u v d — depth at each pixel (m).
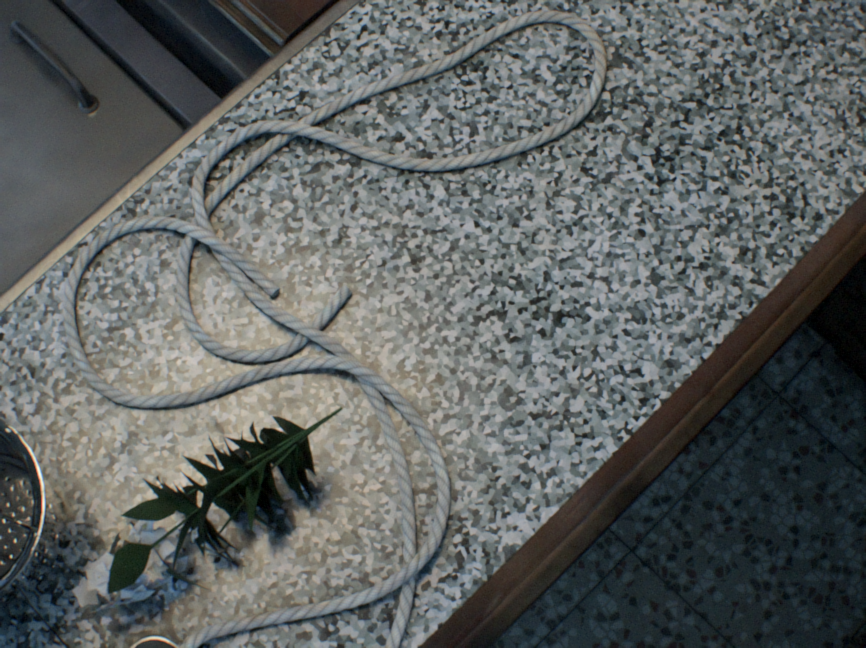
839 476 2.040
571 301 1.013
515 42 1.084
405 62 1.079
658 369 0.995
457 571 0.949
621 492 0.972
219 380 0.996
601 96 1.068
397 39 1.086
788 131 1.057
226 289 1.019
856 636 1.960
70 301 1.009
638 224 1.032
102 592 0.946
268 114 1.066
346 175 1.048
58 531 0.940
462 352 1.001
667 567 1.999
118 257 1.028
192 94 1.315
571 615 1.979
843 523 2.016
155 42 1.335
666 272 1.020
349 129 1.060
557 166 1.049
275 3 1.105
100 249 1.030
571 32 1.087
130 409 0.989
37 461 0.977
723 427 2.068
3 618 0.939
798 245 1.026
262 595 0.945
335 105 1.057
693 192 1.041
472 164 1.043
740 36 1.086
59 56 1.358
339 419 0.986
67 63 1.355
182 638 0.935
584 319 1.008
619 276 1.019
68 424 0.986
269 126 1.044
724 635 1.965
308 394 0.992
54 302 1.017
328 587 0.946
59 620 0.939
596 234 1.030
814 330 2.118
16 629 0.937
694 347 1.001
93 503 0.967
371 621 0.938
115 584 0.872
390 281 1.019
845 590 1.983
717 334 1.004
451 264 1.023
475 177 1.046
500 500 0.965
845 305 1.981
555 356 0.999
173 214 1.039
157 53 1.330
